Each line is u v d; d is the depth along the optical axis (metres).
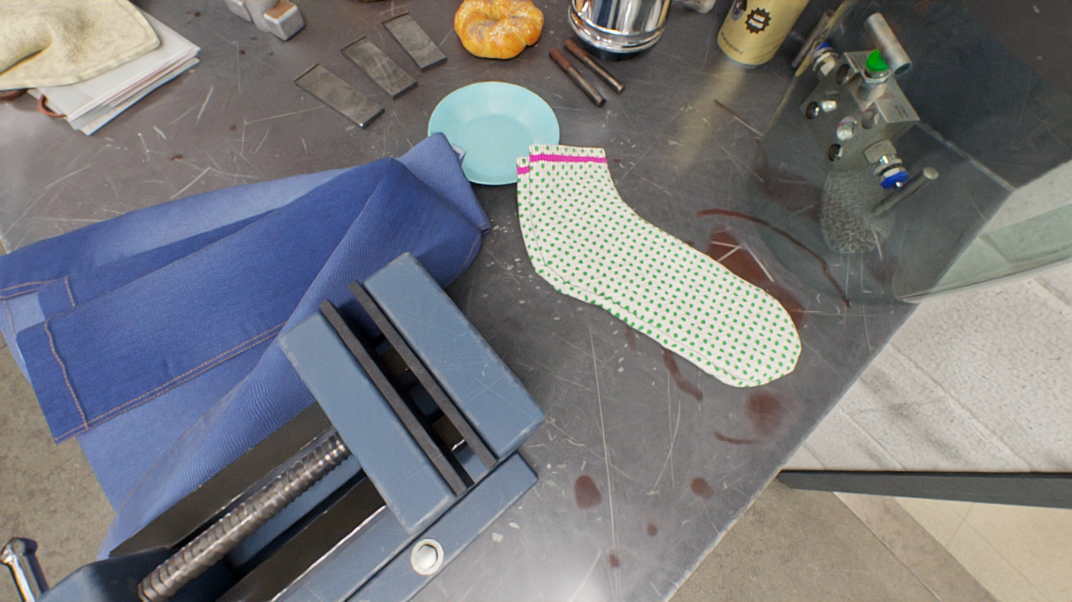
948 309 0.532
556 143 0.367
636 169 0.387
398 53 0.426
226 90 0.397
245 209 0.344
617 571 0.269
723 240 0.364
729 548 1.067
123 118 0.379
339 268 0.253
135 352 0.294
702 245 0.361
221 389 0.290
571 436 0.298
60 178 0.353
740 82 0.436
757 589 1.037
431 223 0.294
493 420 0.204
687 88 0.429
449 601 0.259
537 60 0.432
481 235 0.327
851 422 0.797
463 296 0.333
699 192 0.382
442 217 0.300
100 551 0.264
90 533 1.006
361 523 0.228
